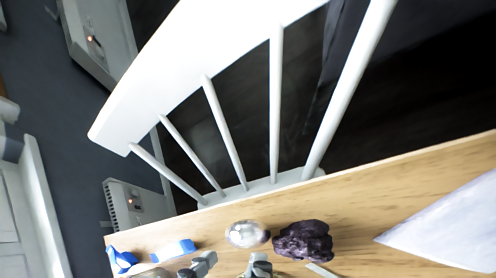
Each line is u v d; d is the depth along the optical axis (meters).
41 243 0.545
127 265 0.367
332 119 0.228
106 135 0.256
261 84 0.752
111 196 0.621
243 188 0.477
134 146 0.290
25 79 0.508
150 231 0.356
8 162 0.542
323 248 0.163
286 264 0.213
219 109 0.235
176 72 0.187
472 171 0.127
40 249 0.565
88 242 0.581
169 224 0.320
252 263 0.115
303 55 0.656
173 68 0.182
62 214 0.525
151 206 0.794
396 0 0.128
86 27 0.653
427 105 0.512
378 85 0.560
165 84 0.199
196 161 0.344
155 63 0.175
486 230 0.114
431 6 0.293
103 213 0.657
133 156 0.888
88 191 0.619
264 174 0.805
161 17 0.987
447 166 0.133
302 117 0.688
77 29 0.620
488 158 0.123
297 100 0.688
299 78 0.674
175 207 1.163
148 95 0.209
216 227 0.263
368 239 0.166
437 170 0.136
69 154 0.583
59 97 0.592
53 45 0.611
